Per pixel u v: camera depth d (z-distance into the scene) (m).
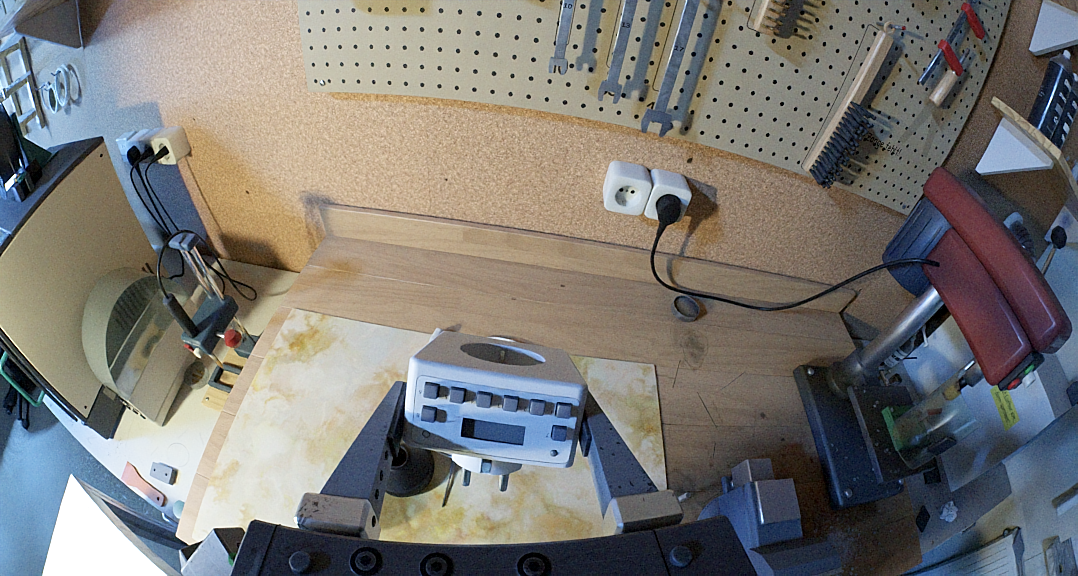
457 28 0.408
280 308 0.538
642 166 0.566
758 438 0.516
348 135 0.544
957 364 0.624
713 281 0.711
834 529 0.410
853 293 0.714
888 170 0.488
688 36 0.375
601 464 0.121
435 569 0.072
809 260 0.682
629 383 0.557
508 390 0.135
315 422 0.427
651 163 0.565
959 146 0.440
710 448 0.497
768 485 0.364
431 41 0.420
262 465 0.366
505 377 0.135
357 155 0.571
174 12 0.333
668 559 0.080
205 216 0.670
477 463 0.151
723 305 0.714
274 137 0.539
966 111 0.370
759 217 0.620
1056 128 0.231
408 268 0.650
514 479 0.431
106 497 0.252
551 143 0.551
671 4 0.374
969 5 0.224
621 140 0.540
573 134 0.539
